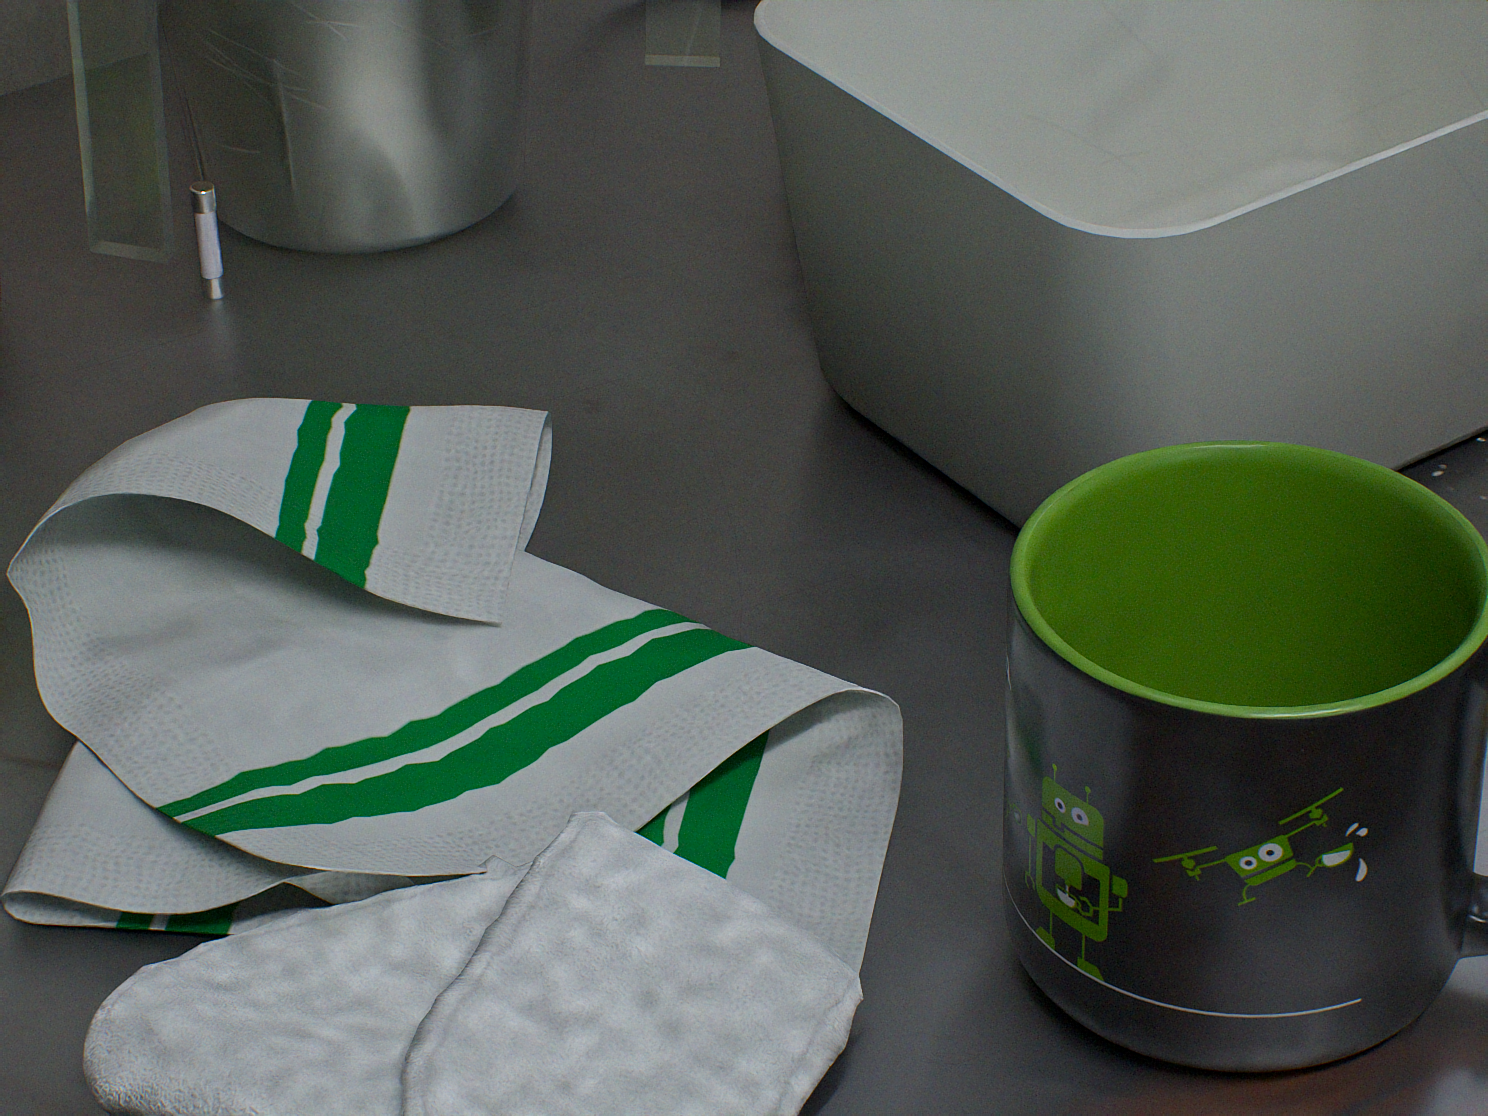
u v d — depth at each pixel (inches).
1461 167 33.34
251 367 37.83
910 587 34.43
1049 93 37.94
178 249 39.81
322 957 29.83
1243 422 33.55
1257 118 39.72
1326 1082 28.90
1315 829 27.29
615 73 42.88
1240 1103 28.73
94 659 32.99
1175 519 29.82
